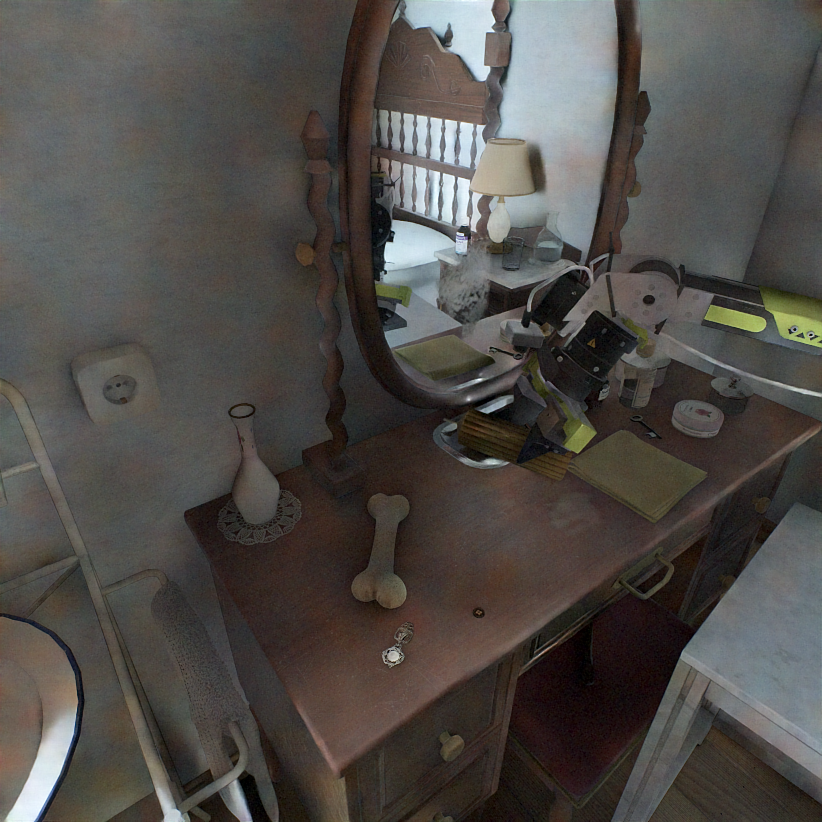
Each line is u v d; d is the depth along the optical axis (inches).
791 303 23.00
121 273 26.36
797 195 57.86
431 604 27.59
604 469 35.96
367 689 23.95
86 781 38.93
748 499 40.75
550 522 32.36
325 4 26.48
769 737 27.13
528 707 36.59
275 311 31.84
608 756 34.46
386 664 24.87
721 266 60.28
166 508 33.25
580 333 26.48
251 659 33.82
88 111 23.03
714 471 36.34
